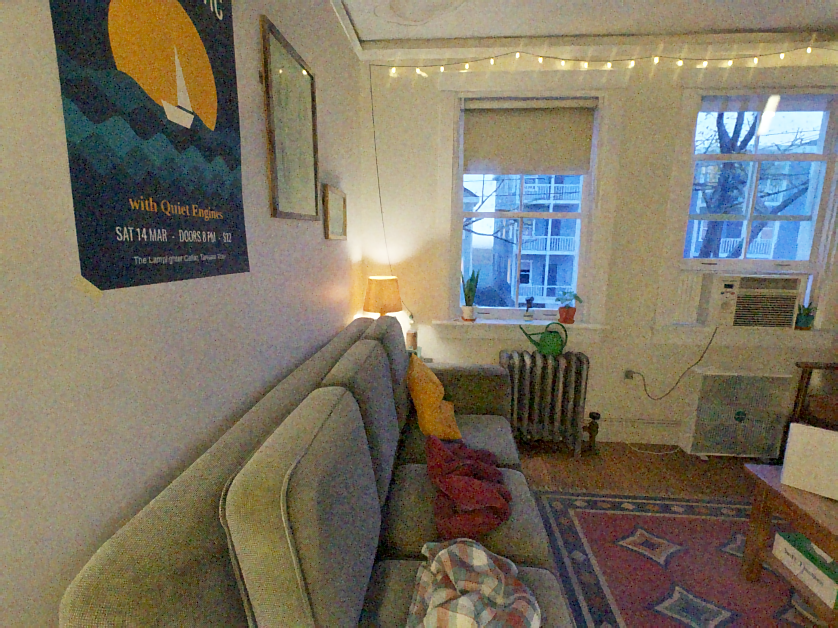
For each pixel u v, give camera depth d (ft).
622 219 7.350
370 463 3.194
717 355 7.681
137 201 2.127
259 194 3.519
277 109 3.785
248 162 3.313
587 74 6.892
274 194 3.707
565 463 7.292
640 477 6.893
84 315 1.846
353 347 4.300
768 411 7.317
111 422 2.010
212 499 2.013
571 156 7.313
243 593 2.023
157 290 2.307
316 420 2.581
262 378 3.666
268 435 2.507
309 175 4.693
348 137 6.539
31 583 1.636
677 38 6.765
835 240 7.149
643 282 7.528
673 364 7.770
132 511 2.162
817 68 6.643
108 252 1.961
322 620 2.099
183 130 2.485
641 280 7.524
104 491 1.979
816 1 5.771
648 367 7.813
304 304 4.703
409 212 7.588
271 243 3.783
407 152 7.394
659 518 5.863
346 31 6.176
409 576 3.251
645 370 7.828
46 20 1.640
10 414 1.541
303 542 2.016
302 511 2.020
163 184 2.314
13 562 1.565
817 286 7.386
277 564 1.952
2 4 1.479
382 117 7.313
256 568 1.954
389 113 7.292
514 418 7.441
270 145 3.624
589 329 7.524
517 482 4.543
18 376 1.566
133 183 2.096
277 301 3.950
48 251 1.672
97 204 1.889
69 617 1.506
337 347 4.652
